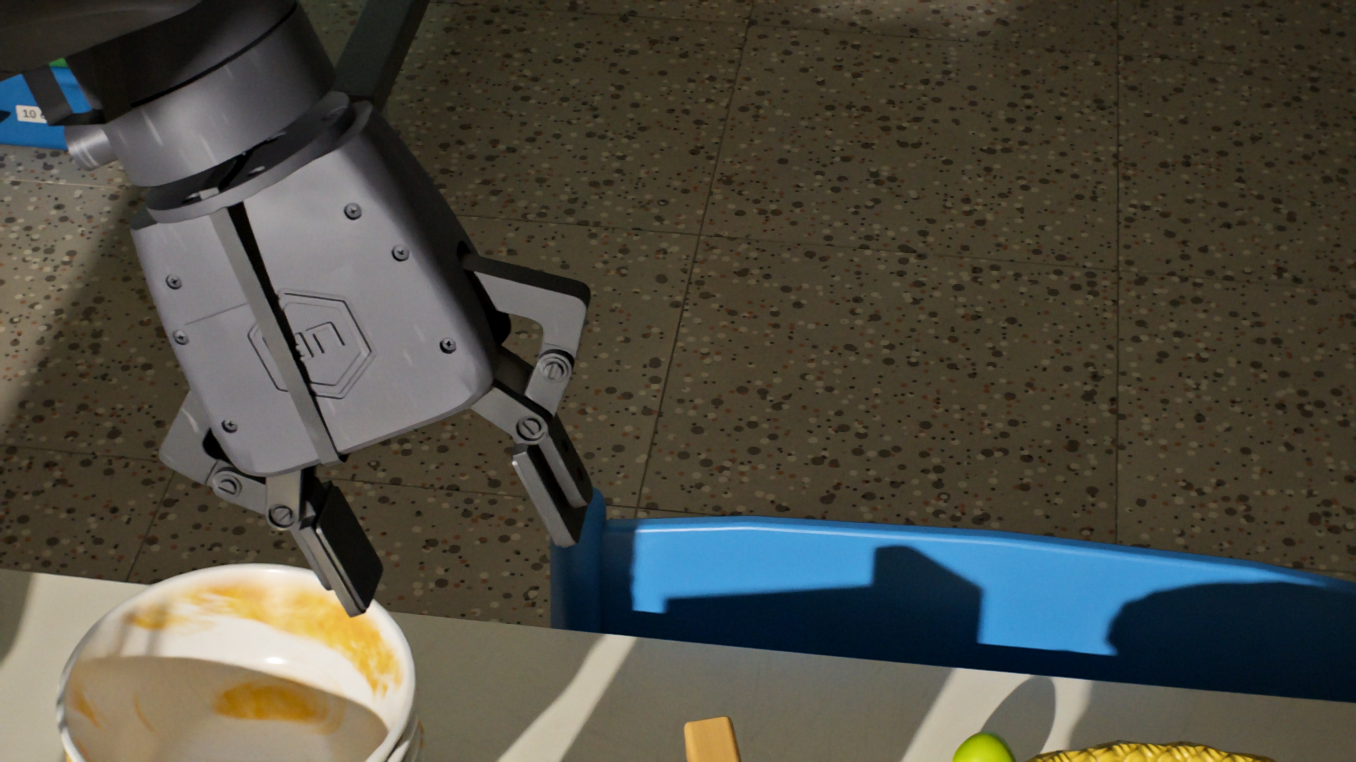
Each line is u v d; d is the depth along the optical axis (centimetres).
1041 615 111.9
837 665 110.4
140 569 208.8
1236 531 213.0
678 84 267.9
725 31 276.5
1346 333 234.6
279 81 79.3
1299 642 110.8
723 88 267.3
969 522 213.9
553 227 247.3
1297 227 248.1
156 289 82.8
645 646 111.3
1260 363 231.0
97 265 242.3
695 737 93.3
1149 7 281.4
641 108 264.2
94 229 247.0
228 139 78.9
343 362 83.1
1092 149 258.7
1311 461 220.2
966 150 258.3
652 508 215.2
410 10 255.7
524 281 83.7
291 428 84.3
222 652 100.0
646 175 254.4
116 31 70.5
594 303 237.7
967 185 253.3
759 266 242.4
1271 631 110.7
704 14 279.3
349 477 218.1
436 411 83.5
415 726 94.4
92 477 217.8
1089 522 213.9
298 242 81.2
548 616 204.8
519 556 210.4
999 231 247.1
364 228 80.9
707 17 278.8
